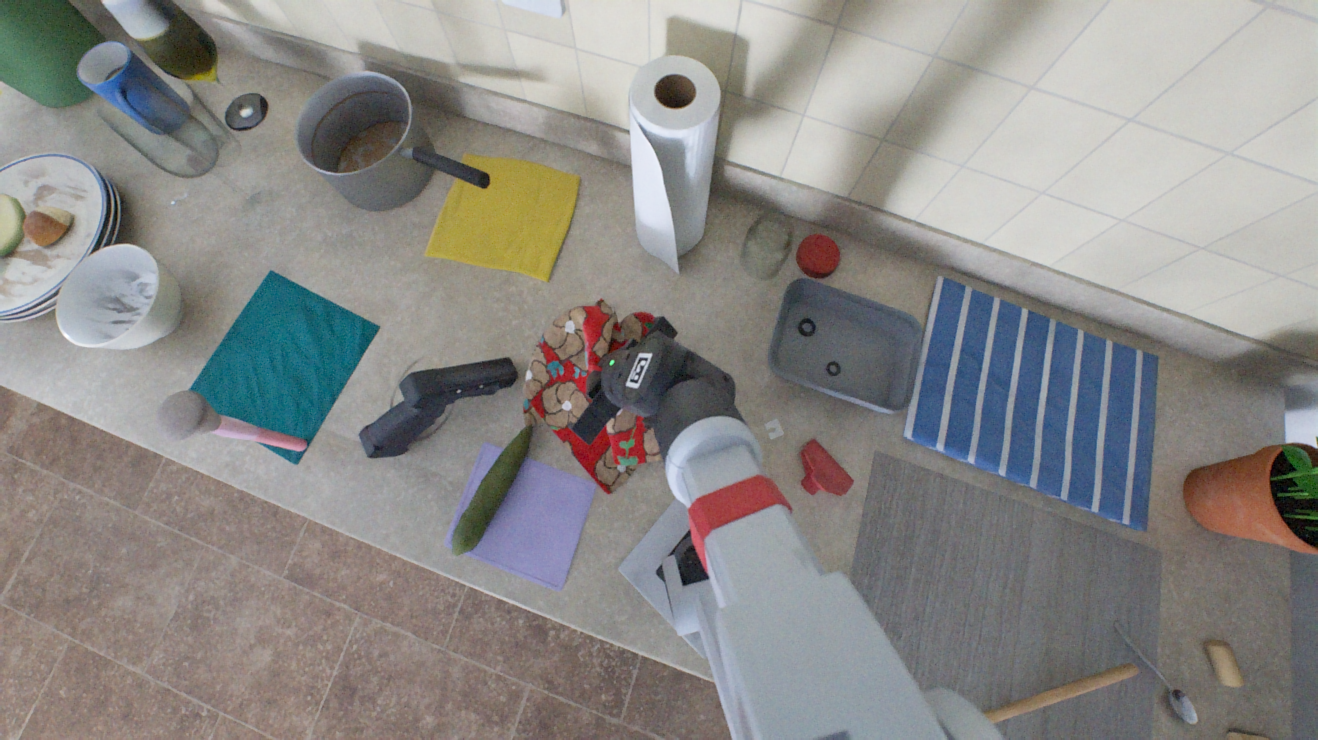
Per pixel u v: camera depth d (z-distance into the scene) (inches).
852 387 23.32
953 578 21.18
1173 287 20.98
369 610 53.49
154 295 21.37
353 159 26.23
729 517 7.82
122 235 25.18
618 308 24.37
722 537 7.53
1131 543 21.63
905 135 19.04
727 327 24.19
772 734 4.96
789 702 5.20
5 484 56.31
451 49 23.06
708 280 24.83
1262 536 19.36
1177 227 18.20
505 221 25.40
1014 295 24.89
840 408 23.21
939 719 5.13
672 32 18.41
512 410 22.98
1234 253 18.27
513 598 20.88
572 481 22.13
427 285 24.58
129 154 26.53
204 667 51.65
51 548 54.52
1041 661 20.33
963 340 23.82
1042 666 20.28
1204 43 12.71
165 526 55.47
